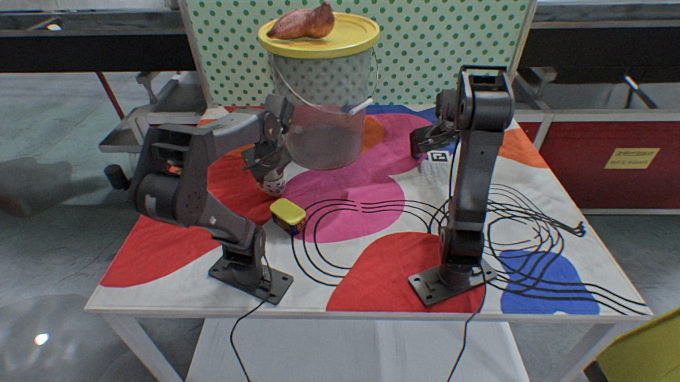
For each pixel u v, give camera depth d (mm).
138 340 871
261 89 1378
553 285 765
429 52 1268
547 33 1481
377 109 1380
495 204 960
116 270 822
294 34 884
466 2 1159
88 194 2297
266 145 741
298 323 1344
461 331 1305
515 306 729
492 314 721
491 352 1244
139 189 468
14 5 1755
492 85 635
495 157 630
